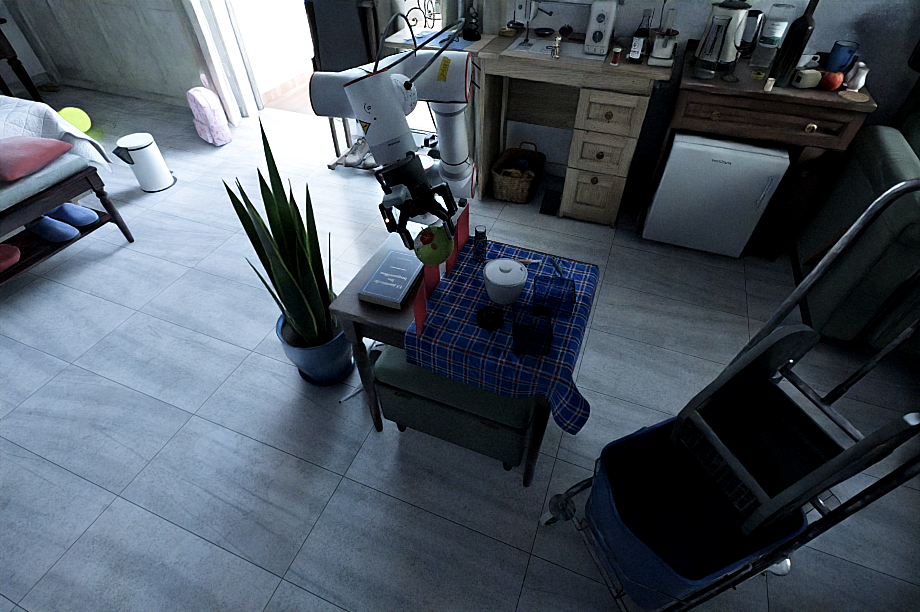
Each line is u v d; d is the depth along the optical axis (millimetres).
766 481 982
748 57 1952
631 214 2423
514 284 1038
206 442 1488
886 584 1196
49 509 1337
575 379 1664
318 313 1434
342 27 2223
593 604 1165
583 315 1064
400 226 864
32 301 1960
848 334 1654
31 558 1244
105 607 1163
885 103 1944
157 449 1471
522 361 967
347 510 1333
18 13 3468
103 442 1489
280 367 1705
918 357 1733
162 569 1224
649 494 1246
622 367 1702
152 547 1263
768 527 1021
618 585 1195
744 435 1009
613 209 2236
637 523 1192
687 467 1234
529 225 2353
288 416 1557
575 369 1696
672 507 1221
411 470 1419
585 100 1949
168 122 3268
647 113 2315
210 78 3020
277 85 3581
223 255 2182
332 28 2249
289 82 3676
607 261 2145
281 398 1608
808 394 919
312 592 1185
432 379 1217
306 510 1333
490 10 2098
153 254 2189
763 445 972
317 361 1502
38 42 3595
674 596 936
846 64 1763
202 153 2928
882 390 1627
